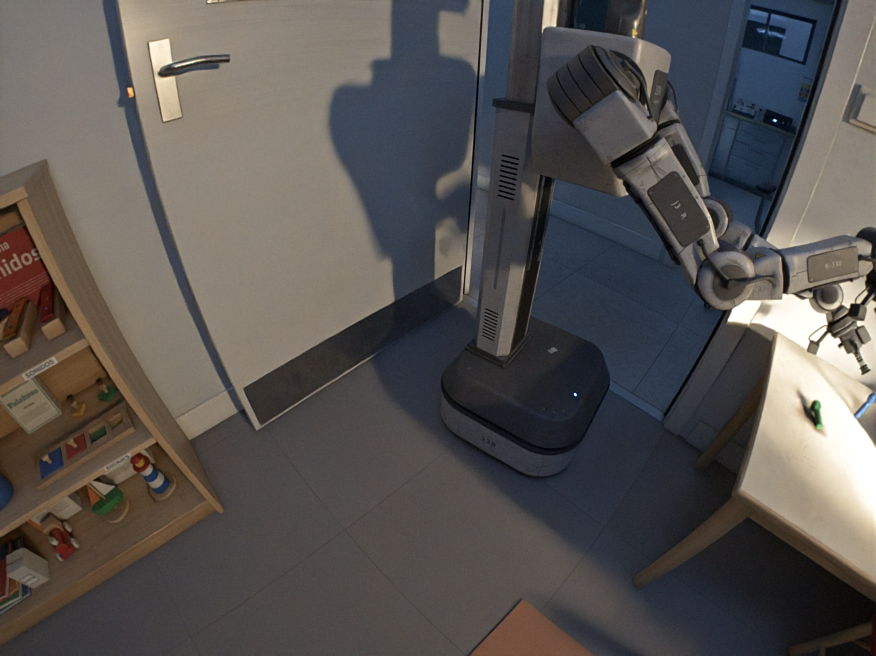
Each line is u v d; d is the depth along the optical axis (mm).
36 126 458
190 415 1060
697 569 824
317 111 811
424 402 1282
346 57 782
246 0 548
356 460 1100
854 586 376
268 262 920
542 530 947
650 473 1073
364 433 1176
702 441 1109
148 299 826
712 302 491
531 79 624
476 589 826
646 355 1492
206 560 813
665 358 1480
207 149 668
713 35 1311
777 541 846
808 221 652
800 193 633
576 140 573
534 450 942
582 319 1660
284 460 1079
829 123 518
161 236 784
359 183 1015
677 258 502
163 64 505
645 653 674
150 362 899
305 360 1174
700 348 1536
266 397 1115
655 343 1552
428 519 969
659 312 1731
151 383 925
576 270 1987
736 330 893
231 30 566
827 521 408
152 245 776
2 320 470
